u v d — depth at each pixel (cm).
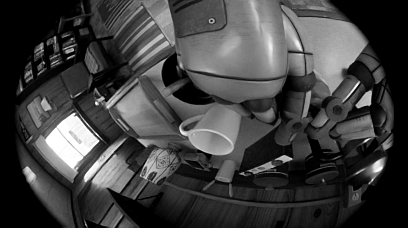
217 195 38.7
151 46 100.6
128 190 55.4
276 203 24.6
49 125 67.1
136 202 41.5
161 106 28.5
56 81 73.0
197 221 29.0
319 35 6.6
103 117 158.3
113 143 161.2
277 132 7.8
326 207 11.6
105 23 74.8
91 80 91.7
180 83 14.2
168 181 55.3
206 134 24.7
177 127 30.8
